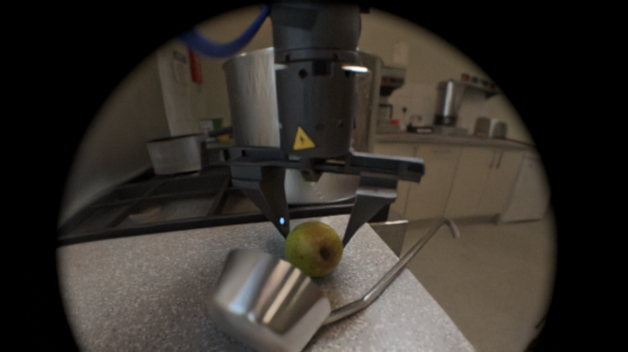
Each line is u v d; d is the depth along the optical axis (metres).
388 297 0.197
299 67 0.119
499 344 1.048
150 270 0.238
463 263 1.676
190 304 0.195
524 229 2.146
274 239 0.291
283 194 0.221
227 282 0.121
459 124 1.945
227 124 1.816
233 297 0.114
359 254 0.256
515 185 1.994
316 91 0.126
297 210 0.350
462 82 1.717
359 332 0.167
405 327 0.169
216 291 0.122
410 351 0.151
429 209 1.955
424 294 0.199
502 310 1.245
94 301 0.194
